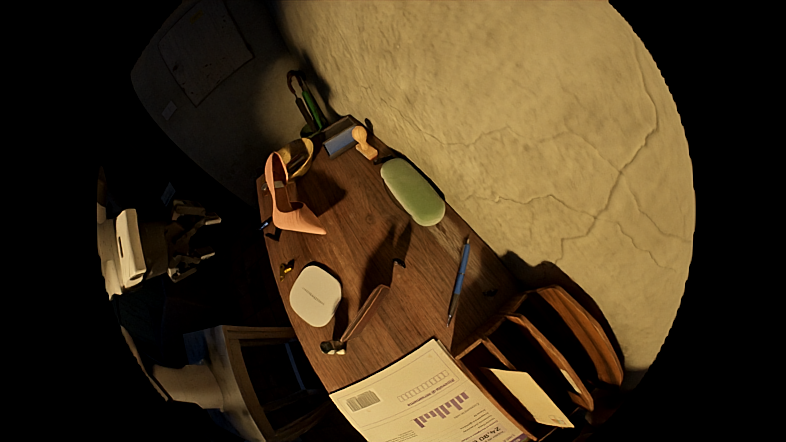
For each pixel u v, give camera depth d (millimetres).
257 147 1129
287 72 892
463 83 135
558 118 82
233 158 1047
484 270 270
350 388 211
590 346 97
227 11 316
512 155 142
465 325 237
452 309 246
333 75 422
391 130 354
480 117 147
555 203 123
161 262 104
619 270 73
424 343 237
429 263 294
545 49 57
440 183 316
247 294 1176
